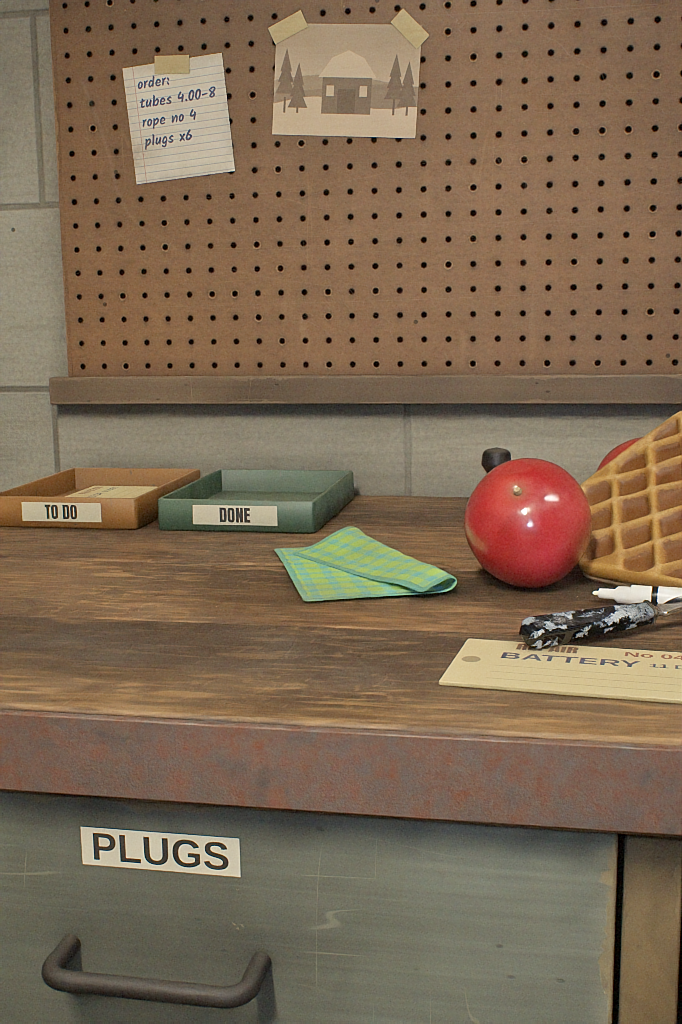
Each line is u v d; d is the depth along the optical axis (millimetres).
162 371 1285
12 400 1342
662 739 553
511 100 1165
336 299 1234
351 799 580
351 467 1279
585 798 557
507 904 599
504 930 602
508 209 1184
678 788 547
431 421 1253
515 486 813
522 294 1196
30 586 881
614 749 550
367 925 617
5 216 1305
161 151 1241
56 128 1260
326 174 1213
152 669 672
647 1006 613
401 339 1228
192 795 597
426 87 1179
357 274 1225
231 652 703
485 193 1186
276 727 582
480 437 1246
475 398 1214
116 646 719
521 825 573
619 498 884
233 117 1221
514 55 1157
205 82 1220
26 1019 669
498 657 675
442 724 577
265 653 700
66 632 752
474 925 605
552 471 819
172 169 1242
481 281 1202
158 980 607
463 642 715
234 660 687
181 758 594
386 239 1213
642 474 894
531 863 593
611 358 1190
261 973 615
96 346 1294
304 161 1215
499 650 689
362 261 1222
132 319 1281
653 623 721
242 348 1263
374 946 618
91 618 791
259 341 1258
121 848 636
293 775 584
